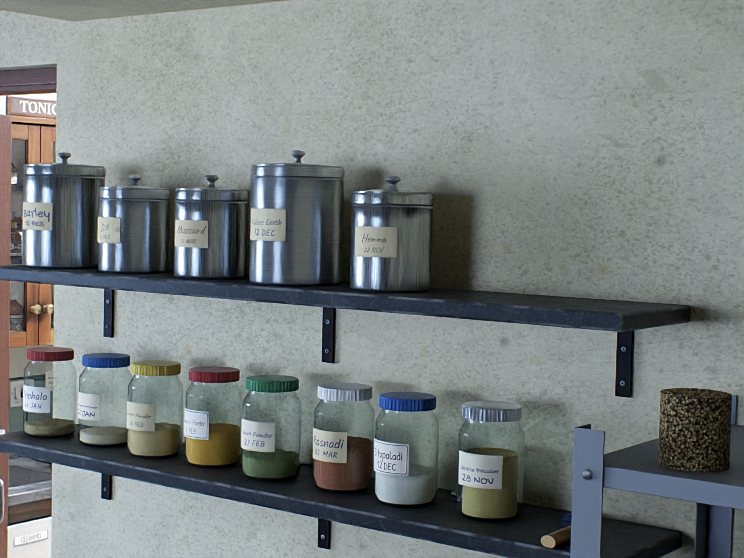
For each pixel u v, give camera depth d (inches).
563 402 77.30
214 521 94.63
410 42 83.22
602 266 75.55
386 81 84.42
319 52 87.68
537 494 78.52
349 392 79.83
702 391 59.42
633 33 74.02
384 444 76.75
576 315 66.94
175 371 90.08
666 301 73.24
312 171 80.27
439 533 72.37
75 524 103.76
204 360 94.81
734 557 71.25
